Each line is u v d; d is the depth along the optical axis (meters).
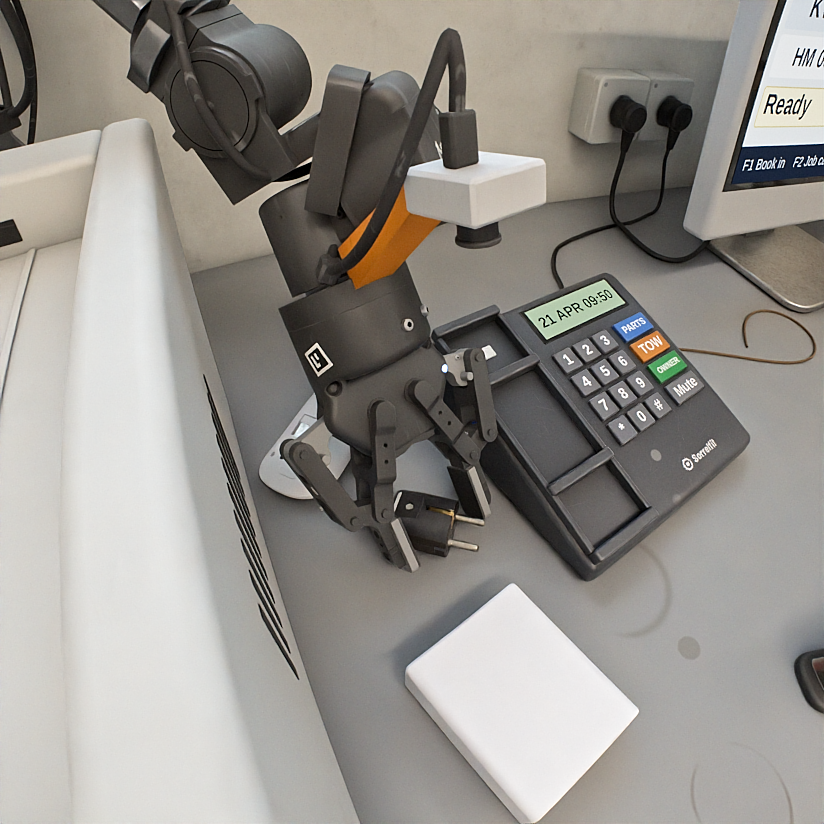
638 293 0.554
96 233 0.156
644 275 0.580
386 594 0.320
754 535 0.350
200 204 0.513
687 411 0.386
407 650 0.297
